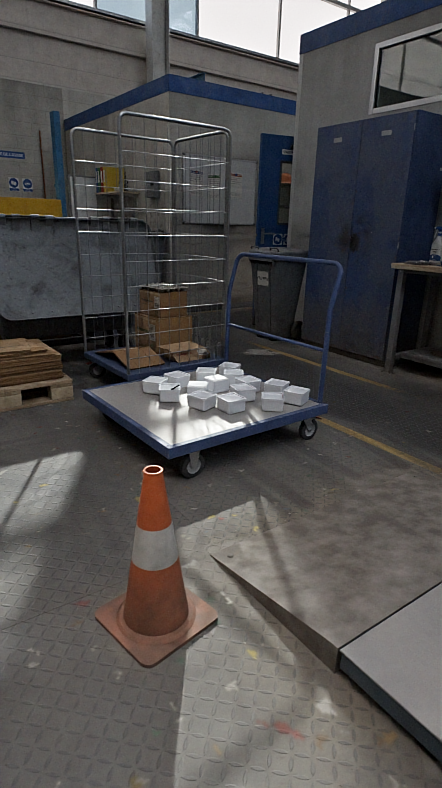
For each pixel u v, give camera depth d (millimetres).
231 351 4644
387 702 1184
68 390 3243
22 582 1624
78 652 1367
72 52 8207
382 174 3896
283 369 4109
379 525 1917
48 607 1522
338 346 4583
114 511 2035
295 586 1562
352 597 1491
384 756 1119
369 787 1057
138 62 8847
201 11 9253
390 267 3983
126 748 1121
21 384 3103
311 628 1370
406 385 3779
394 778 1075
